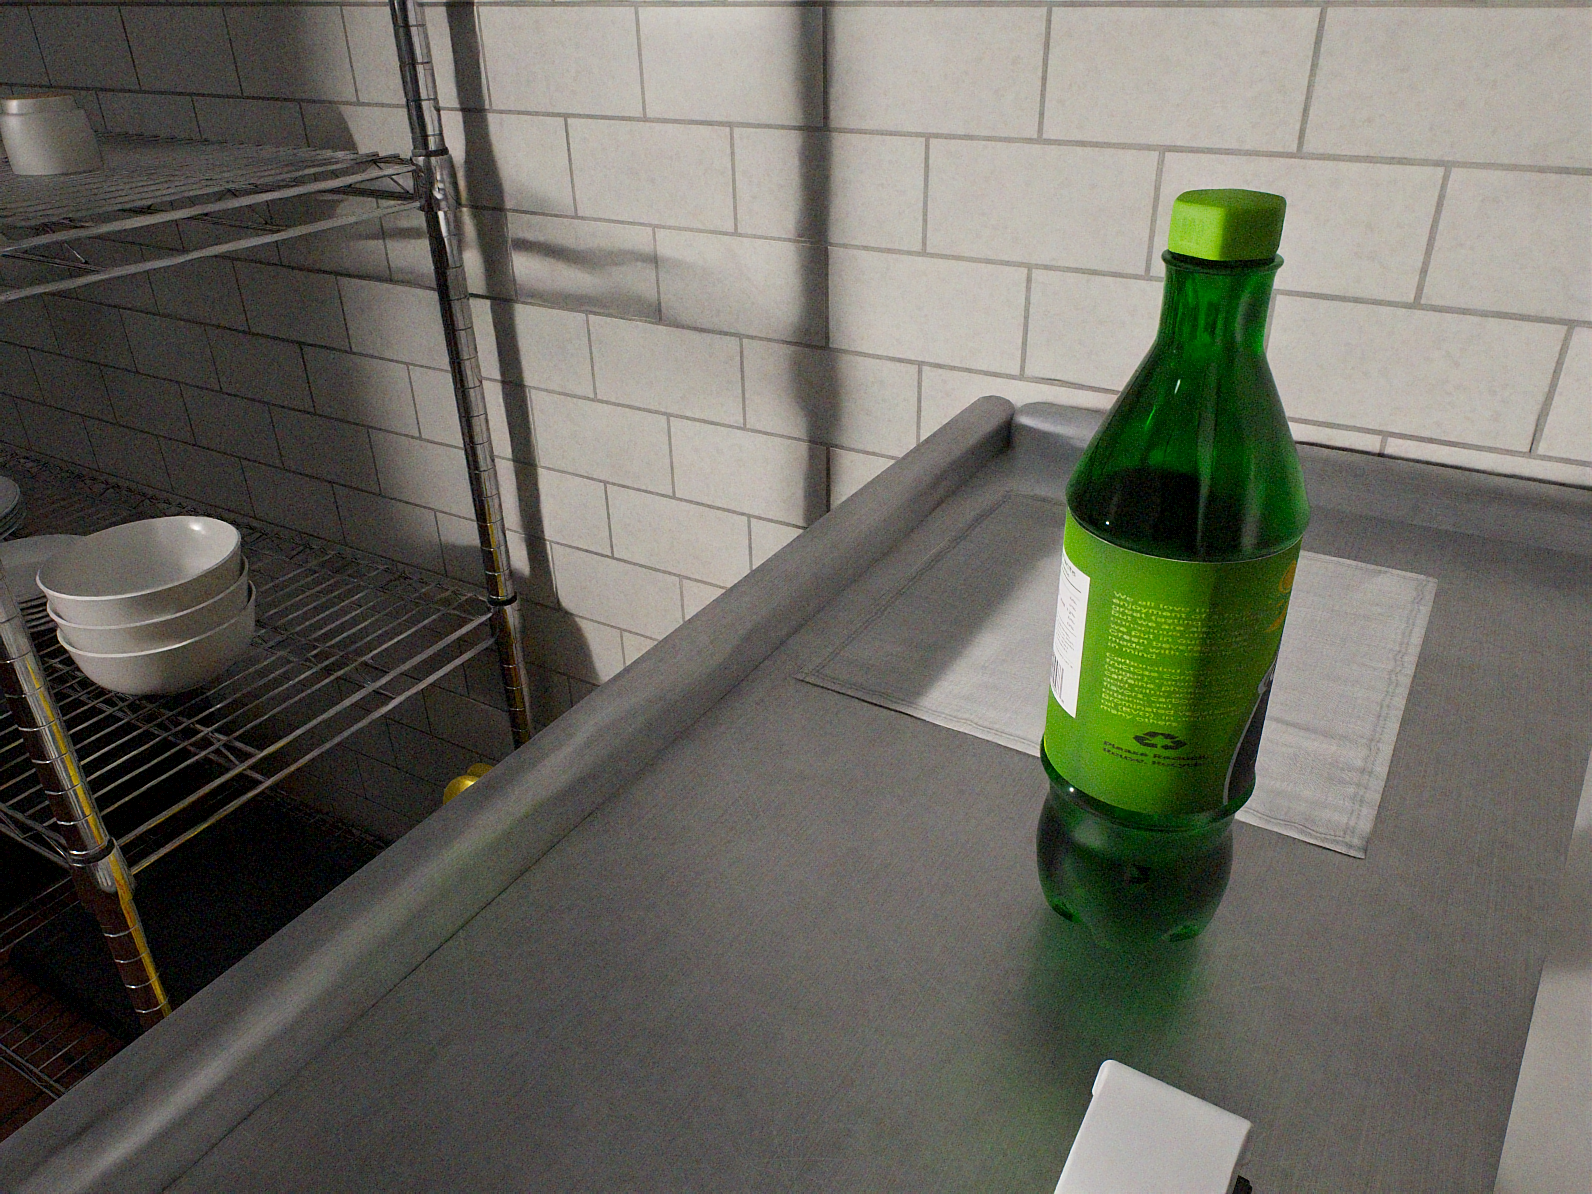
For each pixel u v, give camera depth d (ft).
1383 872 1.334
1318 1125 1.050
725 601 1.734
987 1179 1.011
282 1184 1.020
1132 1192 0.802
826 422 2.898
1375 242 2.123
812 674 1.718
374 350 3.642
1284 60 2.074
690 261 2.899
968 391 2.665
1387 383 2.213
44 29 3.791
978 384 2.645
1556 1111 1.057
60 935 4.161
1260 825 1.404
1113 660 1.041
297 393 3.934
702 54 2.643
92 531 5.091
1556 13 1.858
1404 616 1.831
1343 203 2.122
